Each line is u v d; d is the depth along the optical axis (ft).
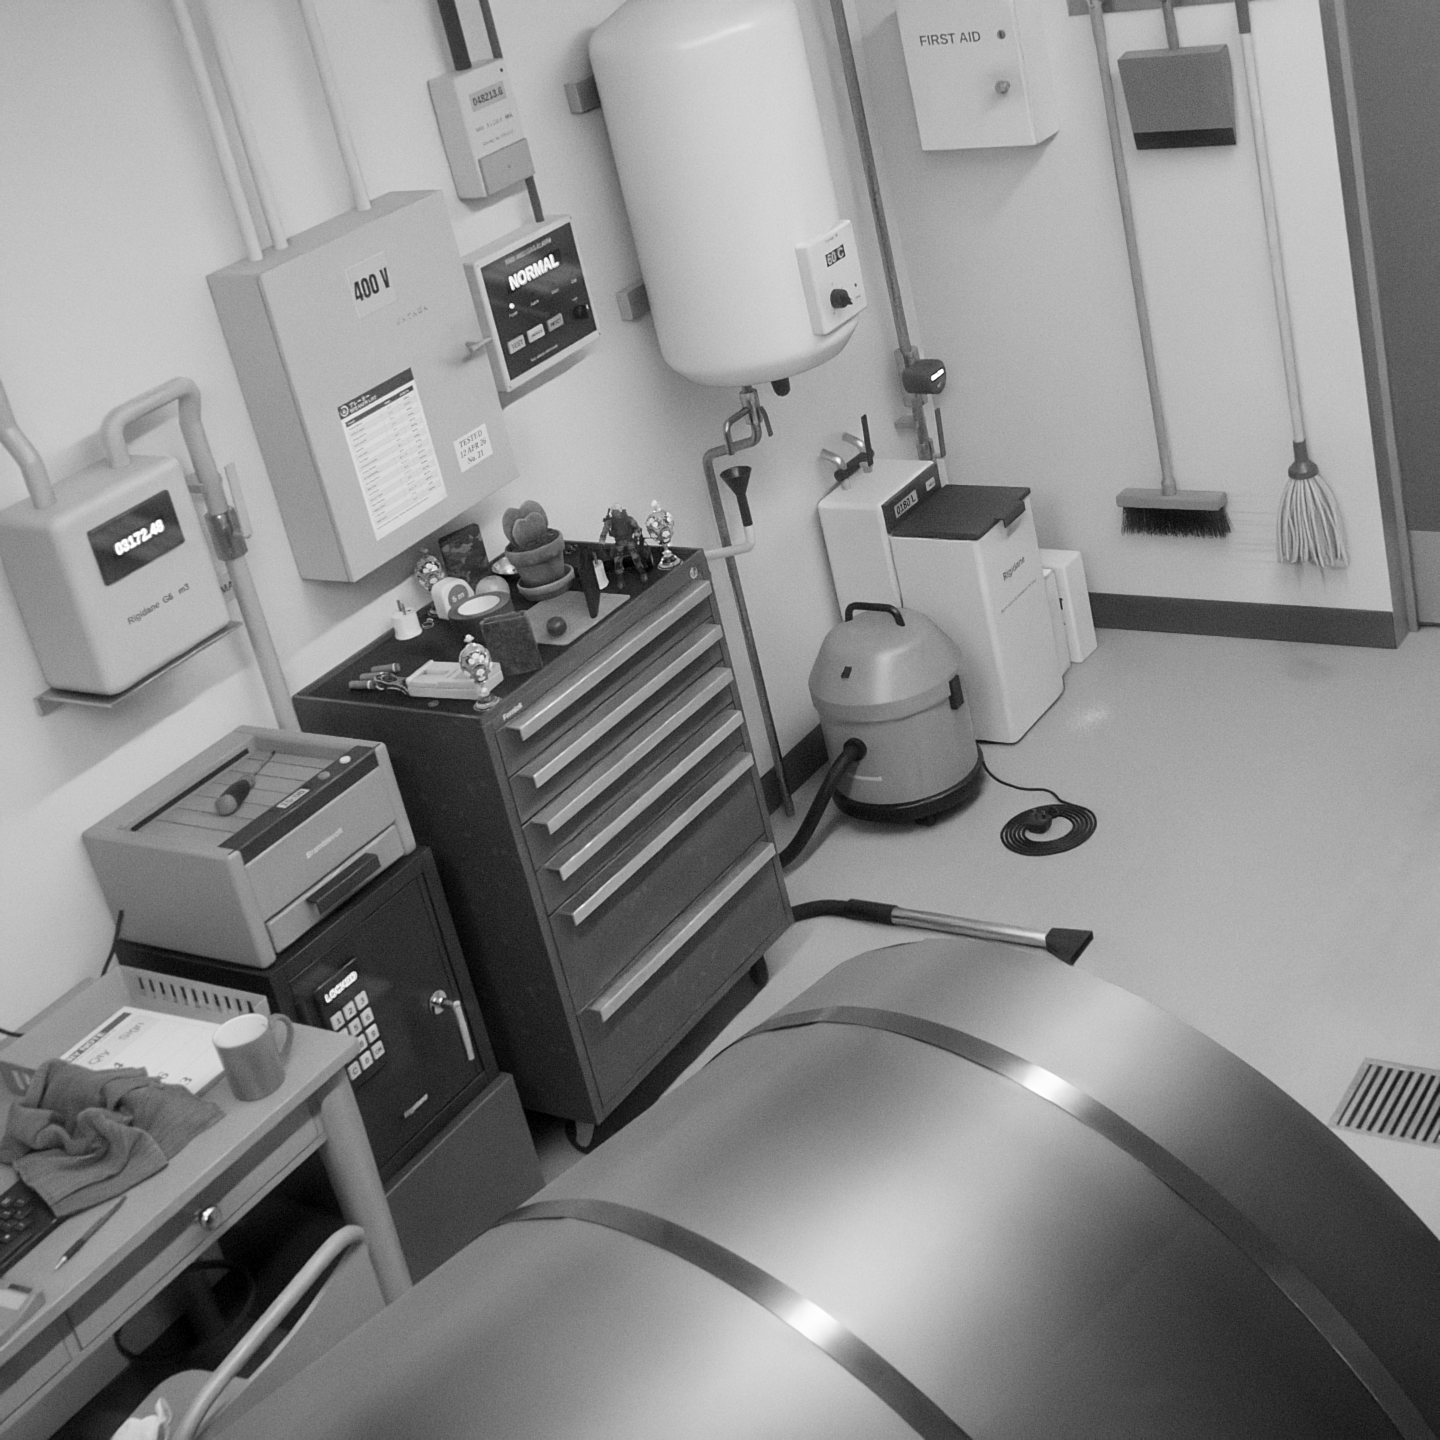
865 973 7.841
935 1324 6.135
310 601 13.200
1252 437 17.611
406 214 13.136
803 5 17.203
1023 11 16.782
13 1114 10.409
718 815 14.198
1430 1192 12.053
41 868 11.700
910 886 15.882
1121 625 18.966
